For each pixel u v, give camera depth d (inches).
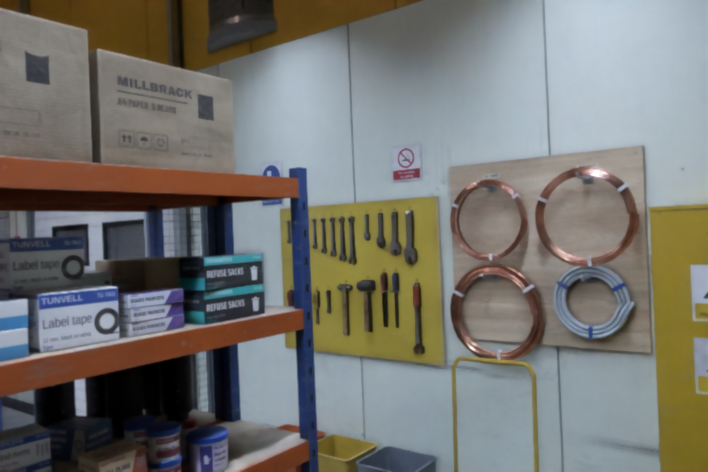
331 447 145.13
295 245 65.01
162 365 72.38
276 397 160.12
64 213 221.12
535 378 111.57
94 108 48.30
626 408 107.02
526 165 116.39
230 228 72.71
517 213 117.70
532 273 116.13
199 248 169.83
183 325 54.30
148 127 51.39
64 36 45.51
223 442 56.88
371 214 139.03
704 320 83.36
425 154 130.86
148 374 74.90
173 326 53.42
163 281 69.48
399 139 134.85
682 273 84.89
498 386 121.72
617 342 106.98
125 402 67.40
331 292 146.84
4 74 42.03
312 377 65.21
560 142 113.09
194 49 177.67
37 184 42.67
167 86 53.09
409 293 133.21
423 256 130.83
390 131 136.27
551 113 114.00
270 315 60.59
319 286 149.14
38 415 65.04
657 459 104.14
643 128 104.34
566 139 112.40
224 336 55.75
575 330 109.58
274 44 157.81
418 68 131.46
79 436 60.61
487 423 123.37
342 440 144.40
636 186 104.52
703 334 83.48
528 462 118.24
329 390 148.85
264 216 161.38
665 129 102.26
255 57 162.15
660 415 87.01
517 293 118.06
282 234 156.47
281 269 157.97
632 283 105.26
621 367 107.38
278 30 156.82
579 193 110.42
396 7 134.69
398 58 134.54
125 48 199.37
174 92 53.65
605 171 104.37
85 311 46.95
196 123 55.51
